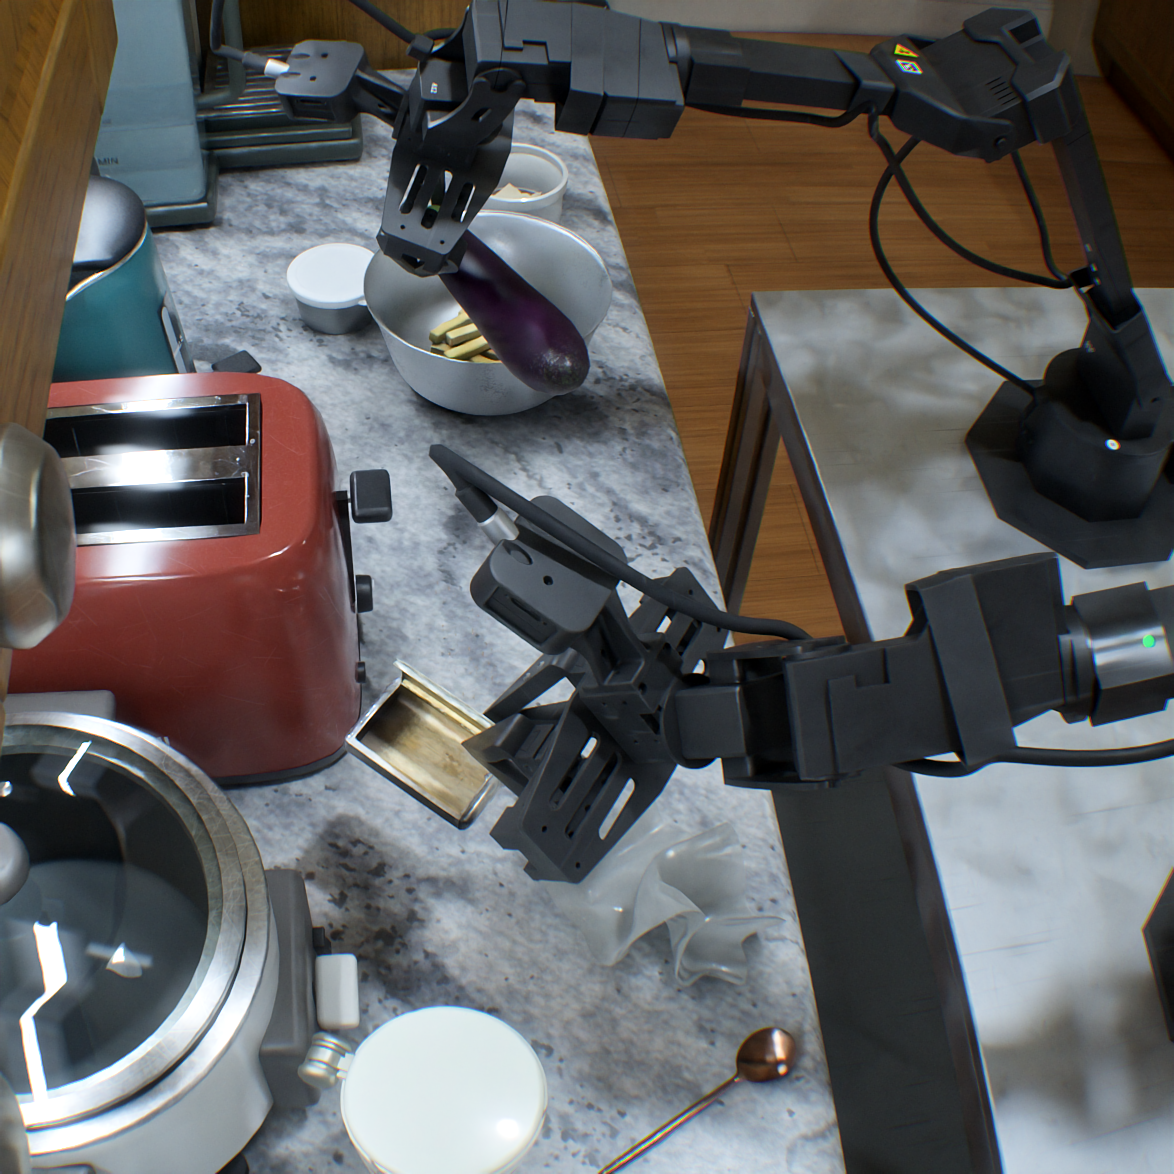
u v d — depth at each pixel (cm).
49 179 36.1
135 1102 53.5
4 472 19.7
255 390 78.5
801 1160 64.7
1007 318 117.4
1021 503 101.0
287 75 81.6
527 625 54.6
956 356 114.0
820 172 282.0
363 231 119.7
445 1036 57.8
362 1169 66.4
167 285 90.5
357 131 125.6
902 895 144.4
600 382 105.6
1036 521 99.7
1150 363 89.2
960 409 109.6
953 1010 77.9
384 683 87.9
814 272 258.7
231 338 110.9
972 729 47.4
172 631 71.9
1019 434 104.1
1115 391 94.9
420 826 80.7
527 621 54.4
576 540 53.4
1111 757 45.0
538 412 103.7
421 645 89.7
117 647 72.6
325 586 73.1
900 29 323.7
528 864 57.8
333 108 80.5
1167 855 79.9
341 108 80.5
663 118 73.5
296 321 111.9
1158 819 81.9
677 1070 69.2
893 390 111.4
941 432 107.8
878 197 94.2
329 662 76.8
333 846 80.1
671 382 238.9
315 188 124.5
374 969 74.6
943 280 256.5
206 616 71.3
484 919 76.4
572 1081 69.3
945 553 99.2
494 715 68.0
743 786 53.9
